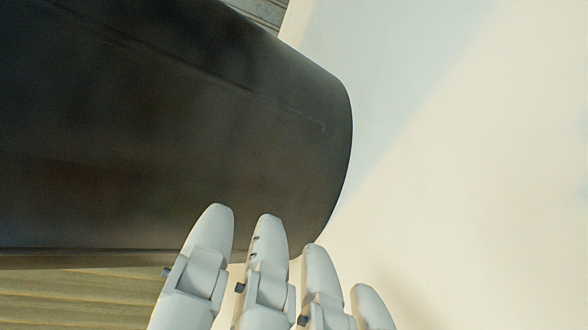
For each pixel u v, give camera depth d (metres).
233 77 0.187
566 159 0.110
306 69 0.241
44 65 0.129
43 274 0.606
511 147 0.131
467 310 0.131
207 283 0.073
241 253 0.237
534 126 0.123
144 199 0.169
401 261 0.172
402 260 0.172
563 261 0.103
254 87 0.196
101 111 0.144
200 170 0.179
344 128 0.242
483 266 0.130
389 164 0.201
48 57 0.130
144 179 0.164
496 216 0.130
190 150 0.173
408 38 0.212
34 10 0.126
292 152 0.211
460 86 0.163
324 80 0.251
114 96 0.147
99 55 0.142
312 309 0.084
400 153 0.194
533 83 0.127
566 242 0.104
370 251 0.197
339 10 0.326
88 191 0.153
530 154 0.122
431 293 0.150
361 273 0.200
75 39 0.136
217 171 0.185
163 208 0.178
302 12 0.438
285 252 0.099
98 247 0.179
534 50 0.130
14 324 0.612
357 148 0.238
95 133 0.145
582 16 0.114
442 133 0.167
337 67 0.299
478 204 0.139
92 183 0.152
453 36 0.175
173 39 0.167
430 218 0.162
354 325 0.085
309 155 0.220
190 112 0.170
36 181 0.139
